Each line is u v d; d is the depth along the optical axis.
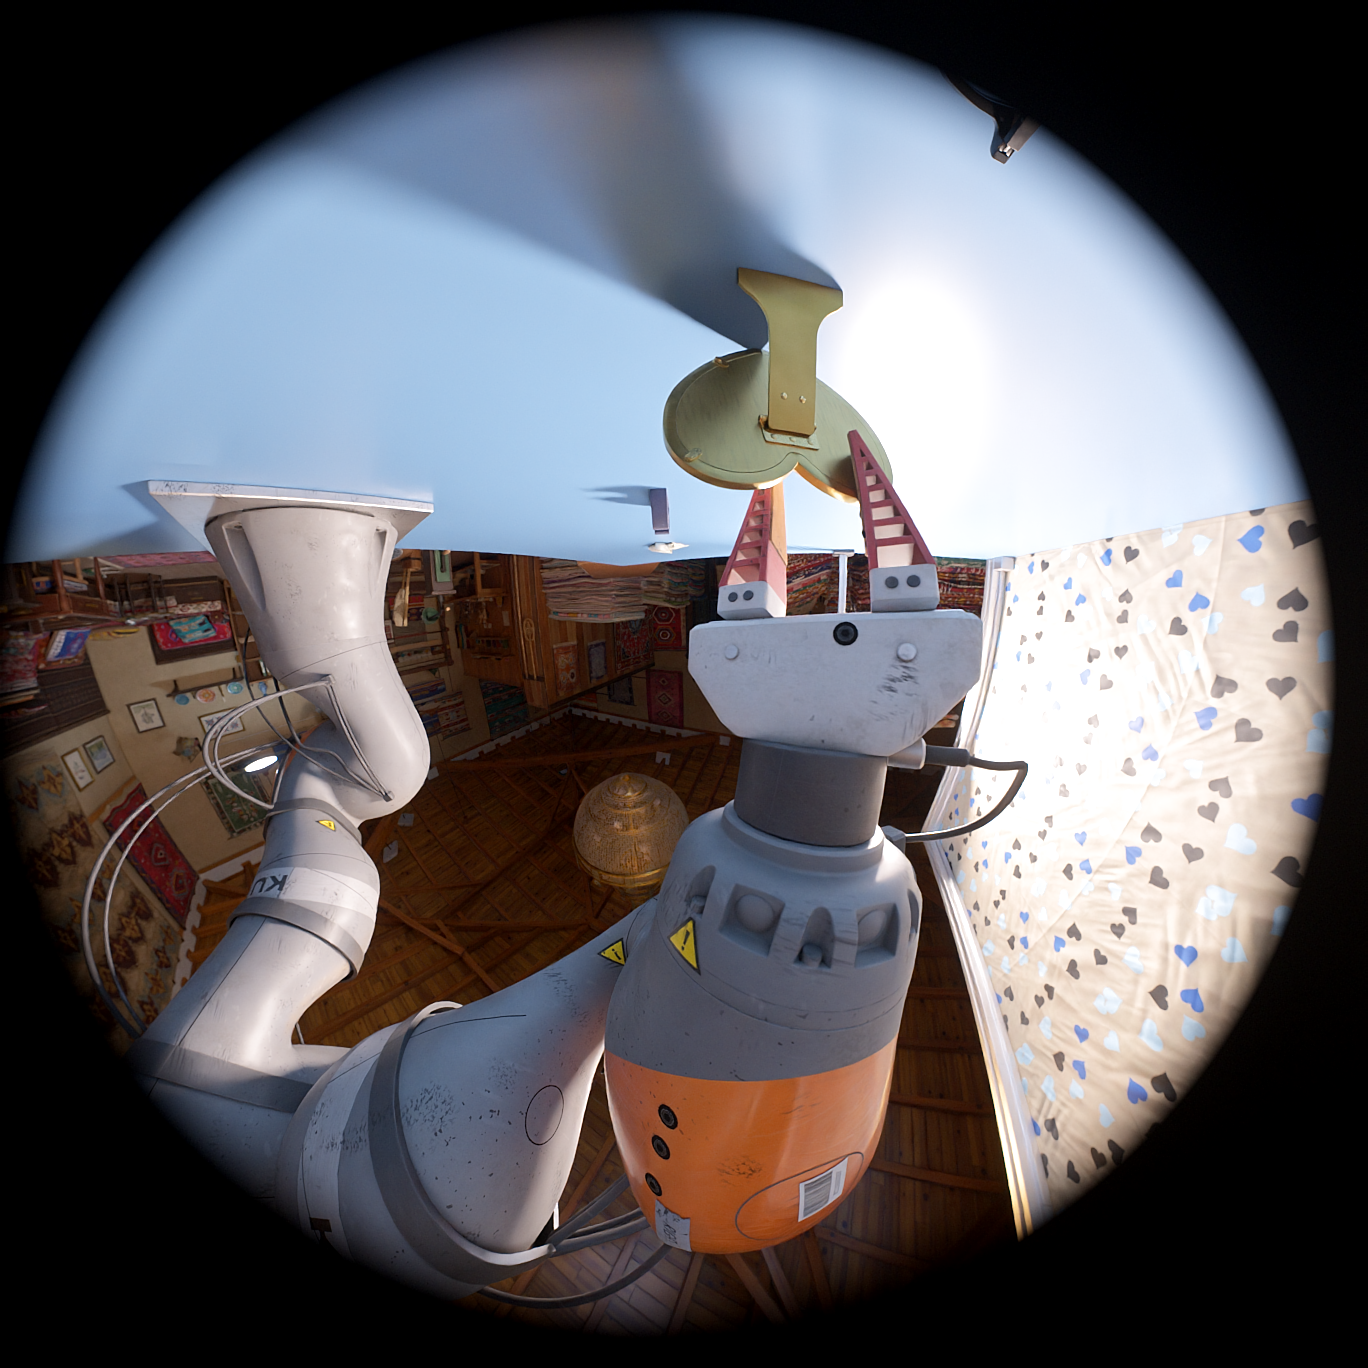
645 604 5.147
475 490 0.287
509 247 0.053
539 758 5.750
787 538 0.638
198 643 1.696
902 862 0.073
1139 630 0.186
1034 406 0.094
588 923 3.509
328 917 0.150
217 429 0.068
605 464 0.272
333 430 0.119
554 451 0.232
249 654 2.301
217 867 1.707
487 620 4.776
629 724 7.832
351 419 0.117
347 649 0.265
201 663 1.771
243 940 0.089
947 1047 1.077
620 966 0.143
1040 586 0.398
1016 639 0.487
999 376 0.086
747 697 0.102
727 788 5.609
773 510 0.118
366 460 0.167
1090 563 0.265
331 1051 0.089
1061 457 0.125
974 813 0.567
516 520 0.430
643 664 5.336
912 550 0.080
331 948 0.138
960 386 0.105
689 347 0.119
